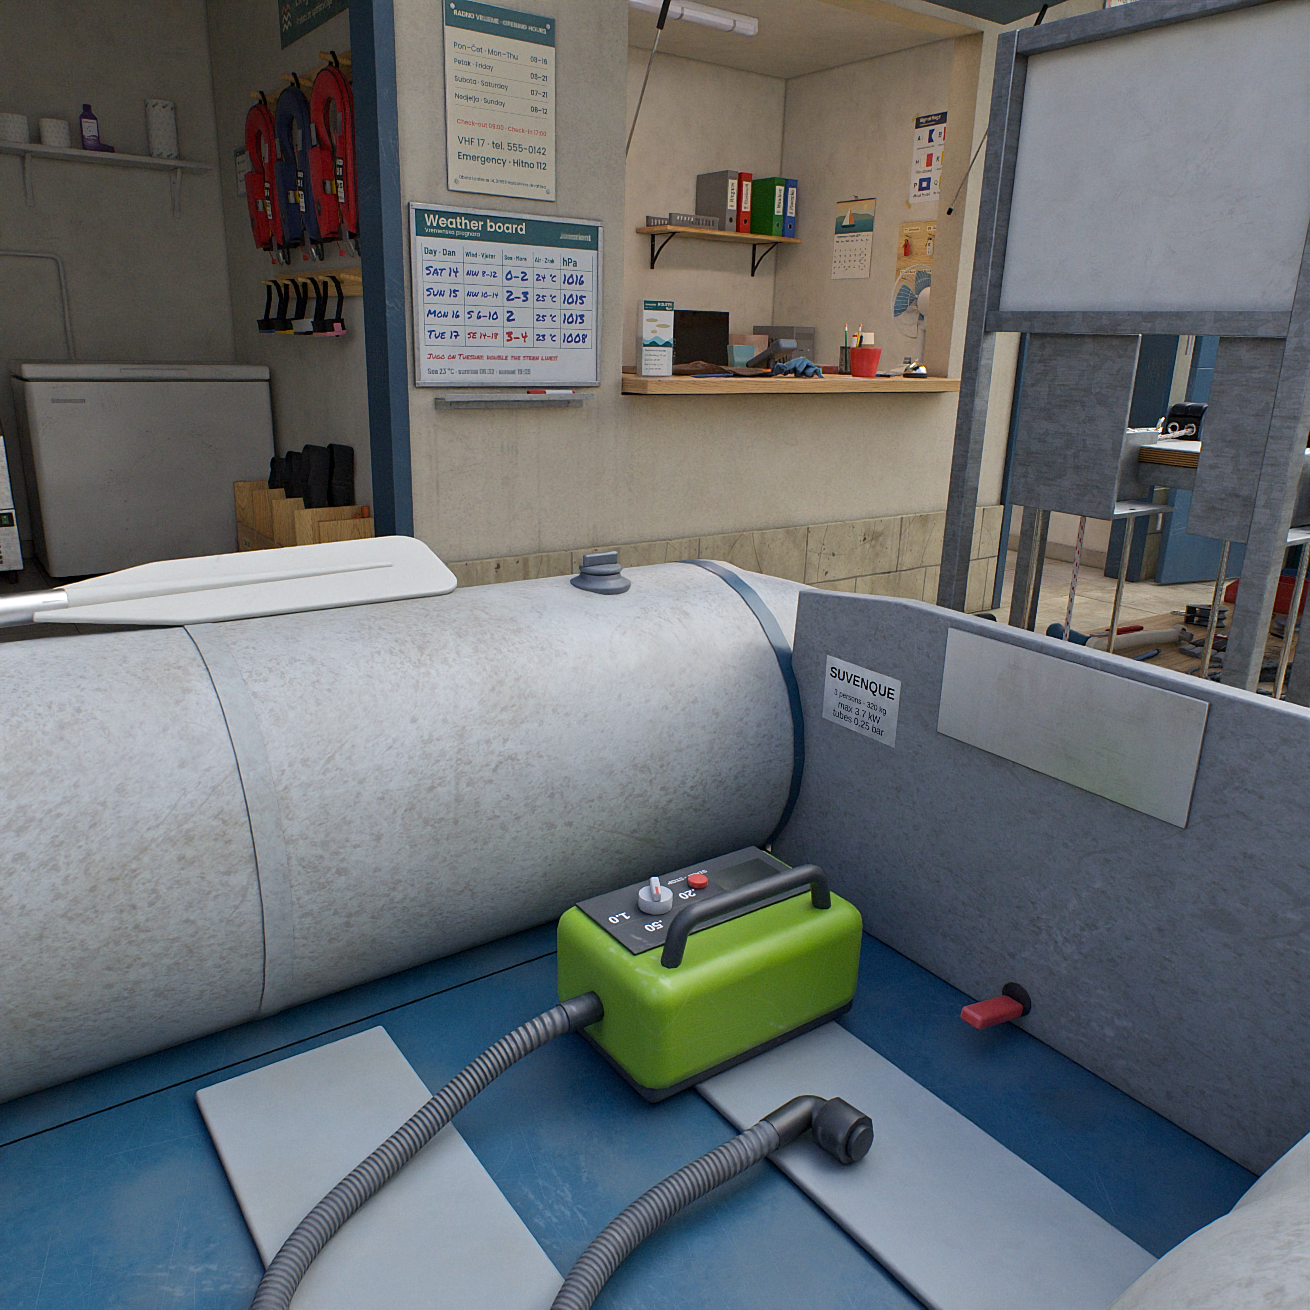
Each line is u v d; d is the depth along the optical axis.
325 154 3.374
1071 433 1.815
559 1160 0.860
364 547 1.188
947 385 3.600
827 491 3.568
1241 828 0.832
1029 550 2.152
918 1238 0.783
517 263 2.711
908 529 3.822
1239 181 1.536
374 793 0.947
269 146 3.768
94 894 0.819
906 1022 1.047
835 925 0.988
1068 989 0.988
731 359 3.939
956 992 1.098
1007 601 4.372
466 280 2.644
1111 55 1.662
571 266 2.802
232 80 4.349
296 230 3.729
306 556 1.144
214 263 4.757
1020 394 3.992
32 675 0.878
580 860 1.095
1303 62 1.448
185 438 4.270
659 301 3.005
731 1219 0.807
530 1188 0.831
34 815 0.806
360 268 3.471
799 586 1.402
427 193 2.540
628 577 1.261
